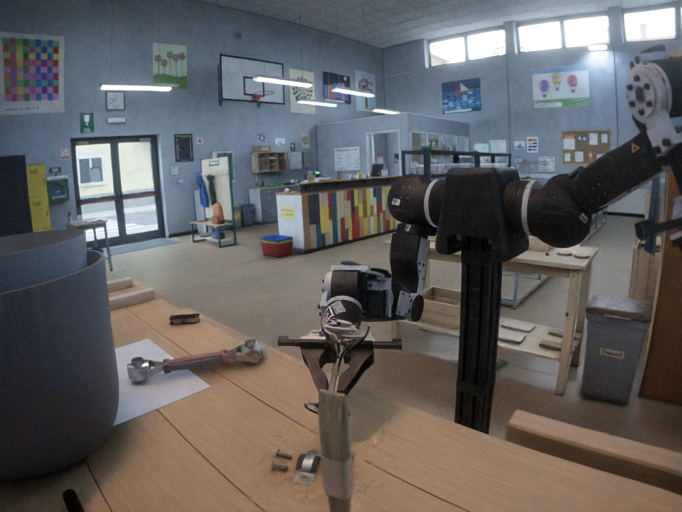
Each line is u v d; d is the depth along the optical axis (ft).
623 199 28.478
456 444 1.554
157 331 2.890
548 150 32.733
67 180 20.863
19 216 12.084
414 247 2.600
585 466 1.301
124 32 22.561
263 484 1.368
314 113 36.092
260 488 1.343
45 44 18.948
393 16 32.394
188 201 27.966
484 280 2.390
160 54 24.747
